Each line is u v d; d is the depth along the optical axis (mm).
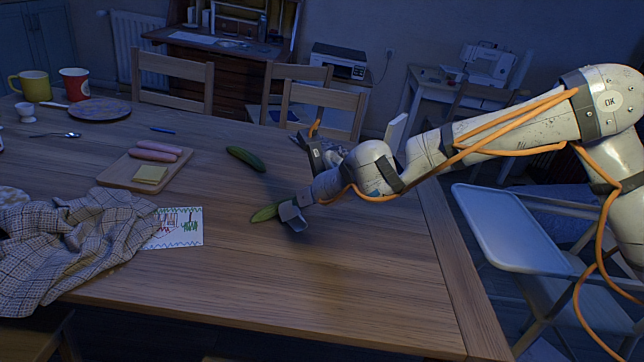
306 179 1140
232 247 826
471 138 493
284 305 715
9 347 826
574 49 2945
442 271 884
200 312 668
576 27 2859
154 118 1317
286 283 764
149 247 780
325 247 883
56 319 901
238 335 1442
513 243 1004
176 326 1428
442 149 509
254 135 1344
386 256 894
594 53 2954
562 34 2891
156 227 816
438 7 2834
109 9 2962
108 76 3261
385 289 799
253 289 735
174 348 1351
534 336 1064
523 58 2750
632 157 477
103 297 659
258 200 999
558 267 947
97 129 1176
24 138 1056
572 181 3026
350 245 906
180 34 2428
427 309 771
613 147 487
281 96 1971
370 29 2943
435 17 2872
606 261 2348
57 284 654
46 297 637
